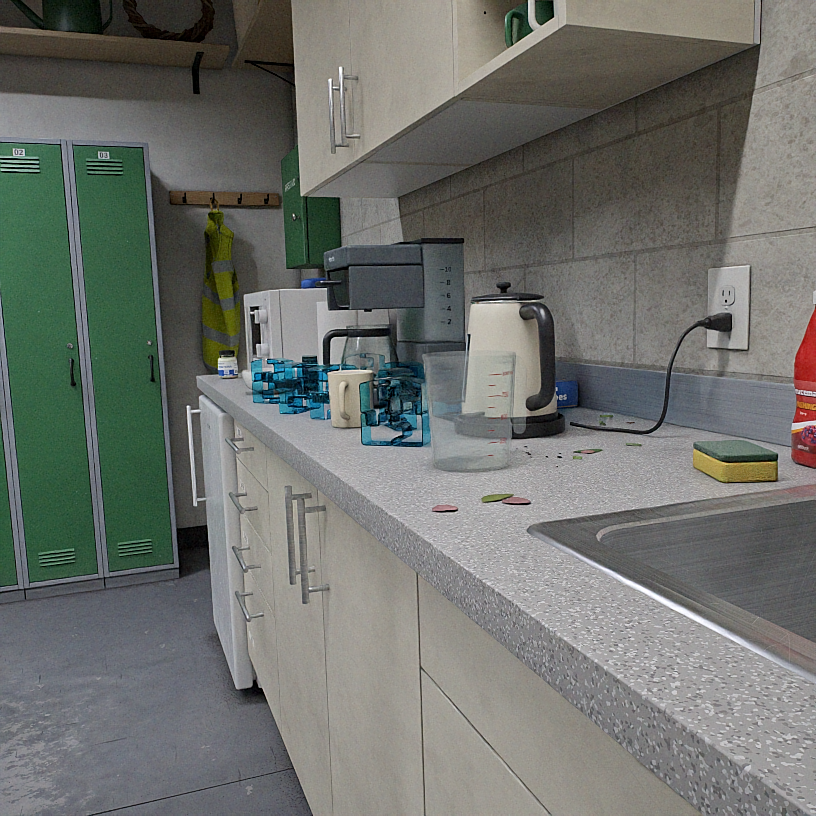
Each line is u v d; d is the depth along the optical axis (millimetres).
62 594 3200
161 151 3550
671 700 405
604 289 1473
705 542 752
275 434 1355
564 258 1594
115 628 2834
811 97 1014
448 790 807
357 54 1758
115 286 3128
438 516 775
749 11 1070
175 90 3541
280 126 3719
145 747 2045
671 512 753
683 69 1185
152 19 3475
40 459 3104
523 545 673
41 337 3056
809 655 445
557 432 1235
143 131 3514
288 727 1695
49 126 3382
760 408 1118
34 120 3360
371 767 1082
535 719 614
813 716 385
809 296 1040
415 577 852
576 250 1551
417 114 1454
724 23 1058
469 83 1242
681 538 742
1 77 3300
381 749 1028
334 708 1267
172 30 3509
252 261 3745
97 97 3434
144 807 1795
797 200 1047
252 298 2468
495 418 965
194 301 3674
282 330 2230
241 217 3705
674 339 1299
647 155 1328
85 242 3072
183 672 2468
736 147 1140
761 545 776
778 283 1087
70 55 3331
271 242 3766
